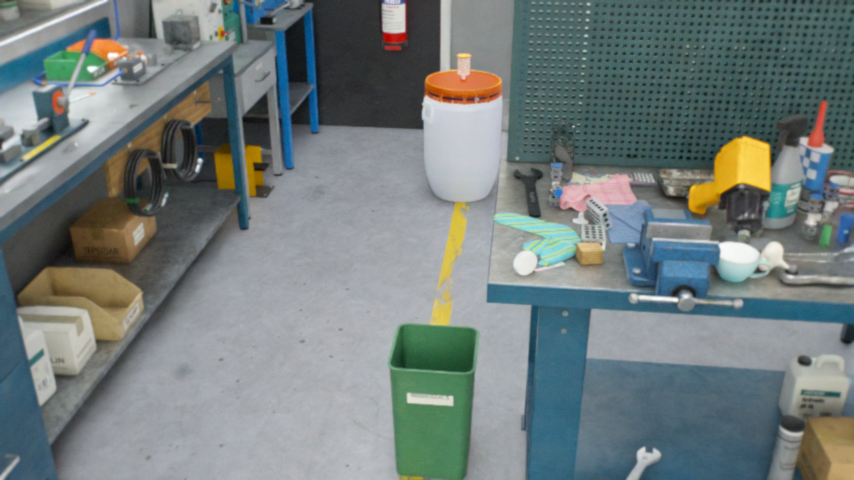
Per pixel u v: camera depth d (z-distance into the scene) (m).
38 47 3.261
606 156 2.396
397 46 5.058
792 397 2.332
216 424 2.789
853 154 2.314
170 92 3.062
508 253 1.918
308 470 2.593
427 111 4.273
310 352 3.168
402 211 4.312
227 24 4.162
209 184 4.624
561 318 1.849
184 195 4.019
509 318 3.388
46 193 2.288
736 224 1.884
